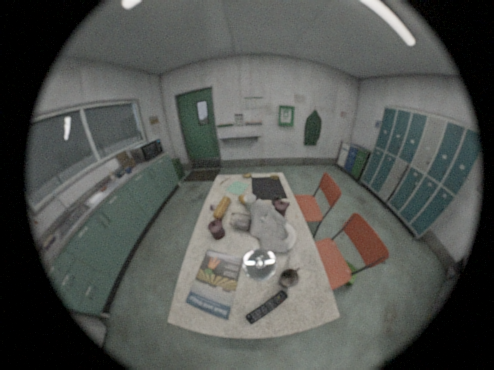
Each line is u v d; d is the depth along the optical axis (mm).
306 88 1905
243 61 1593
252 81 1850
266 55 1524
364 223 461
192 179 2453
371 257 338
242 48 1289
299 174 2527
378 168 1434
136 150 1168
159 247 977
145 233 1079
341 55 995
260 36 956
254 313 226
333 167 2820
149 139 1669
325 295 251
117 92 692
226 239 545
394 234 778
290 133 2503
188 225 1356
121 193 767
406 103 659
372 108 1525
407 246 514
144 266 699
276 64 1637
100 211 455
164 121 2070
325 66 1553
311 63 1561
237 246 510
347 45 687
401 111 710
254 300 281
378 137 1345
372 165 1588
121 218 710
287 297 272
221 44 1093
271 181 1030
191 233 1248
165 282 638
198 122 2308
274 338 312
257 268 402
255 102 2100
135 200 978
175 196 1905
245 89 1941
